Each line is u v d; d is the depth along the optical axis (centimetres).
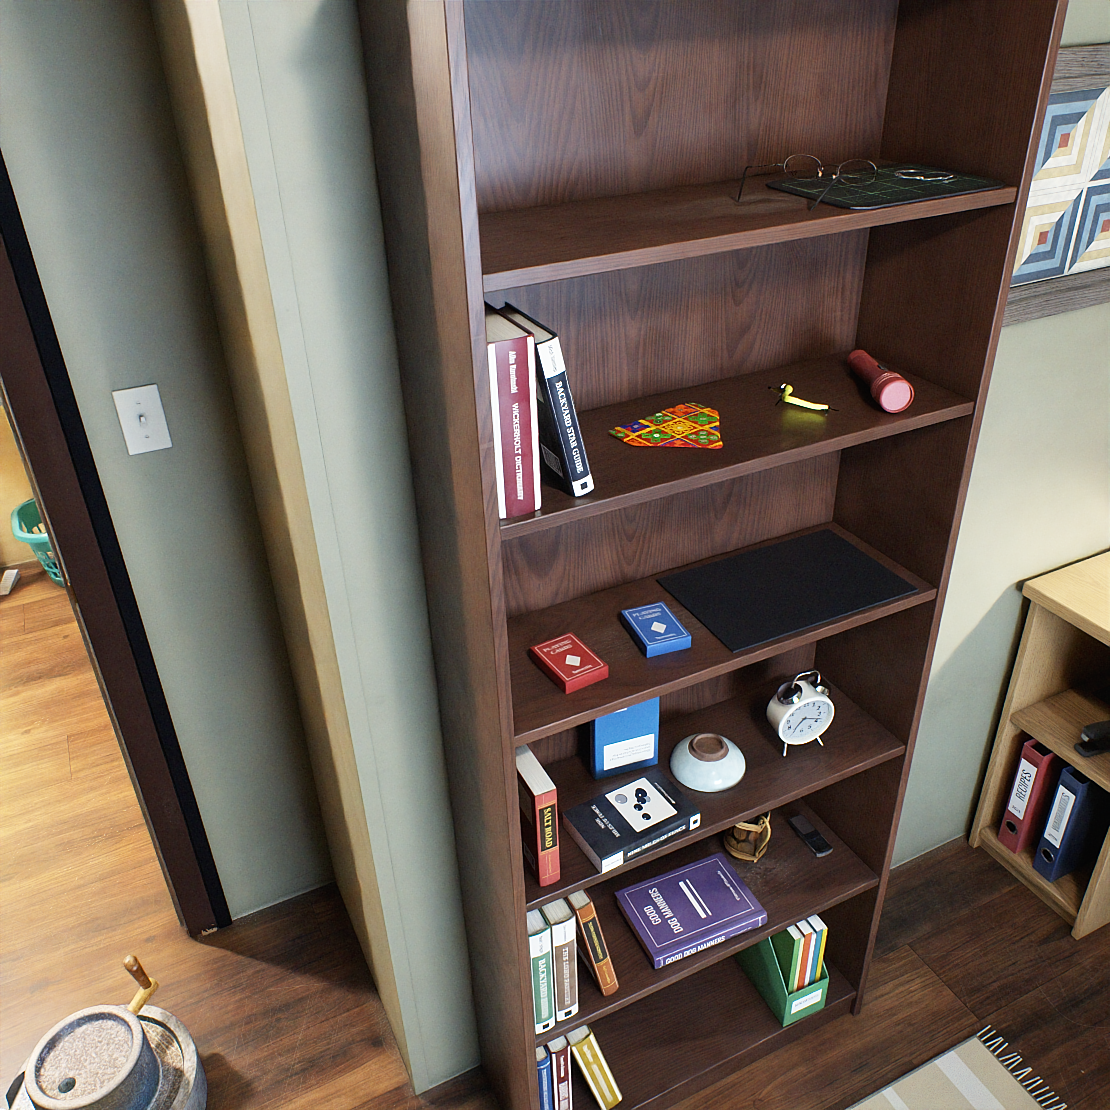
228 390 168.6
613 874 142.4
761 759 159.8
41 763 269.6
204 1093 186.4
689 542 151.9
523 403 101.8
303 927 220.8
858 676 168.3
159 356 161.2
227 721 198.6
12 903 229.3
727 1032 188.1
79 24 136.7
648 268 126.7
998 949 210.1
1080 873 219.0
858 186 118.3
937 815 227.6
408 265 105.2
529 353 99.6
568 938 146.8
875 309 142.7
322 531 124.1
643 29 112.3
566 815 146.8
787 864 181.0
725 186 122.3
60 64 137.7
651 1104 178.4
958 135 122.3
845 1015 198.3
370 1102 186.4
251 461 169.2
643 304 128.9
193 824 204.3
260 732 203.4
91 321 154.3
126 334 157.4
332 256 109.6
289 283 108.5
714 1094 185.5
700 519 150.7
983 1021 196.2
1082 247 161.7
